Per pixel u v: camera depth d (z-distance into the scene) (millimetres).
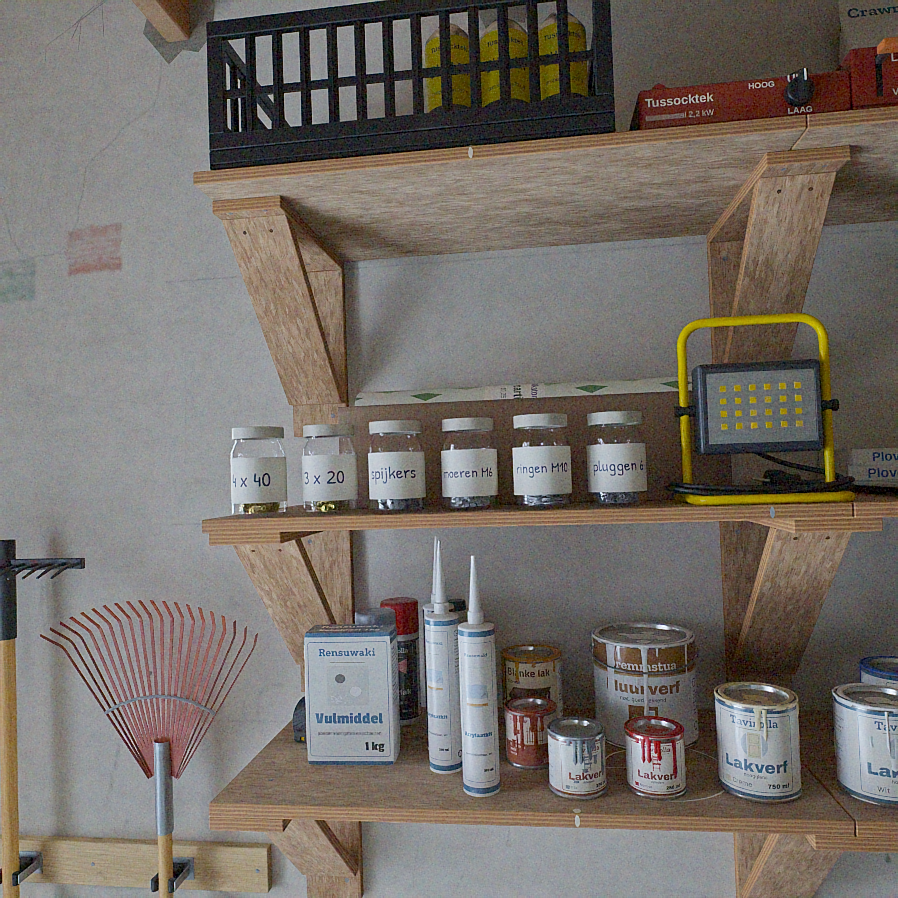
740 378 883
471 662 897
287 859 1270
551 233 1163
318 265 1236
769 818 814
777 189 926
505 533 1233
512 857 1218
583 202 1031
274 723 1279
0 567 1251
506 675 1114
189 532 1308
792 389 874
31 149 1368
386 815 870
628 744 895
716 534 1187
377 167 891
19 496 1355
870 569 1154
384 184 942
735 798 864
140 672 1237
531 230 1145
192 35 1329
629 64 1223
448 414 1036
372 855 1250
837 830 803
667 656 1012
